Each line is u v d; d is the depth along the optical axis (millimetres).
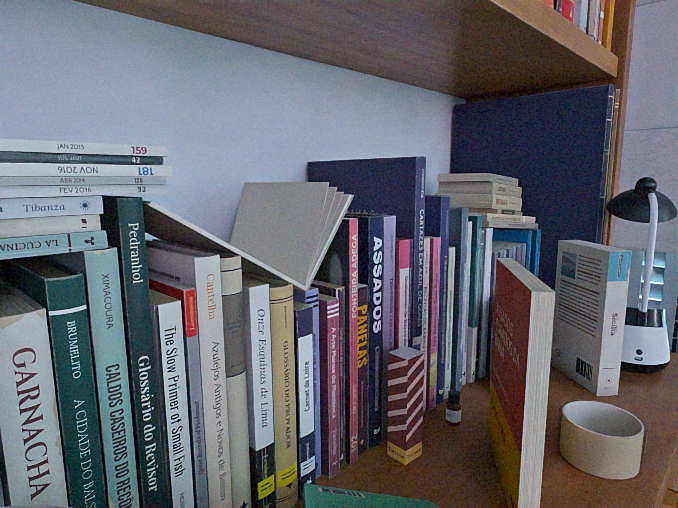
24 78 419
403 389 492
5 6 404
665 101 1263
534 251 839
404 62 678
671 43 1238
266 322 394
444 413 614
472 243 674
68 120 449
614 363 653
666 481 496
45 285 272
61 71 440
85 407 293
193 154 548
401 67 709
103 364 301
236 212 601
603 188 779
